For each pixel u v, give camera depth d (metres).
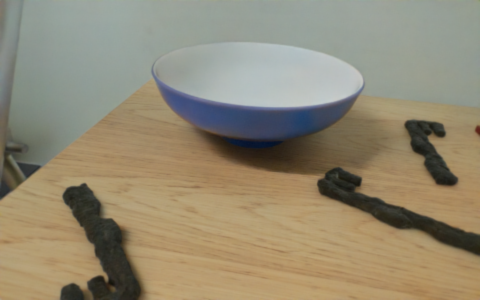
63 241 0.277
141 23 0.599
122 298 0.226
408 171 0.383
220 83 0.485
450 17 0.513
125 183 0.344
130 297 0.228
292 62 0.493
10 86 0.360
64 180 0.344
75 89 0.677
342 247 0.284
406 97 0.572
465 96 0.555
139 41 0.613
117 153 0.389
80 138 0.414
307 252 0.278
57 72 0.669
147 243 0.279
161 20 0.591
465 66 0.537
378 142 0.436
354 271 0.264
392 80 0.565
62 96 0.689
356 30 0.543
